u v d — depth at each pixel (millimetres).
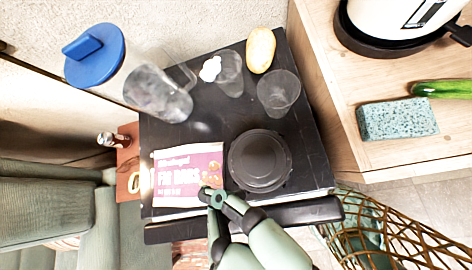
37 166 573
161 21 372
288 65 372
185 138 397
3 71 419
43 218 517
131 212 812
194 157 371
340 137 280
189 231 348
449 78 239
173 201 363
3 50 367
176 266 1144
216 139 376
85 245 632
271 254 73
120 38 215
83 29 356
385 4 210
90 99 600
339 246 800
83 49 211
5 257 774
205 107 402
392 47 255
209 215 116
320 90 316
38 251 873
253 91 379
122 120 813
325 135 349
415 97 245
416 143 232
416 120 216
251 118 366
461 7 201
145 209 381
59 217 552
